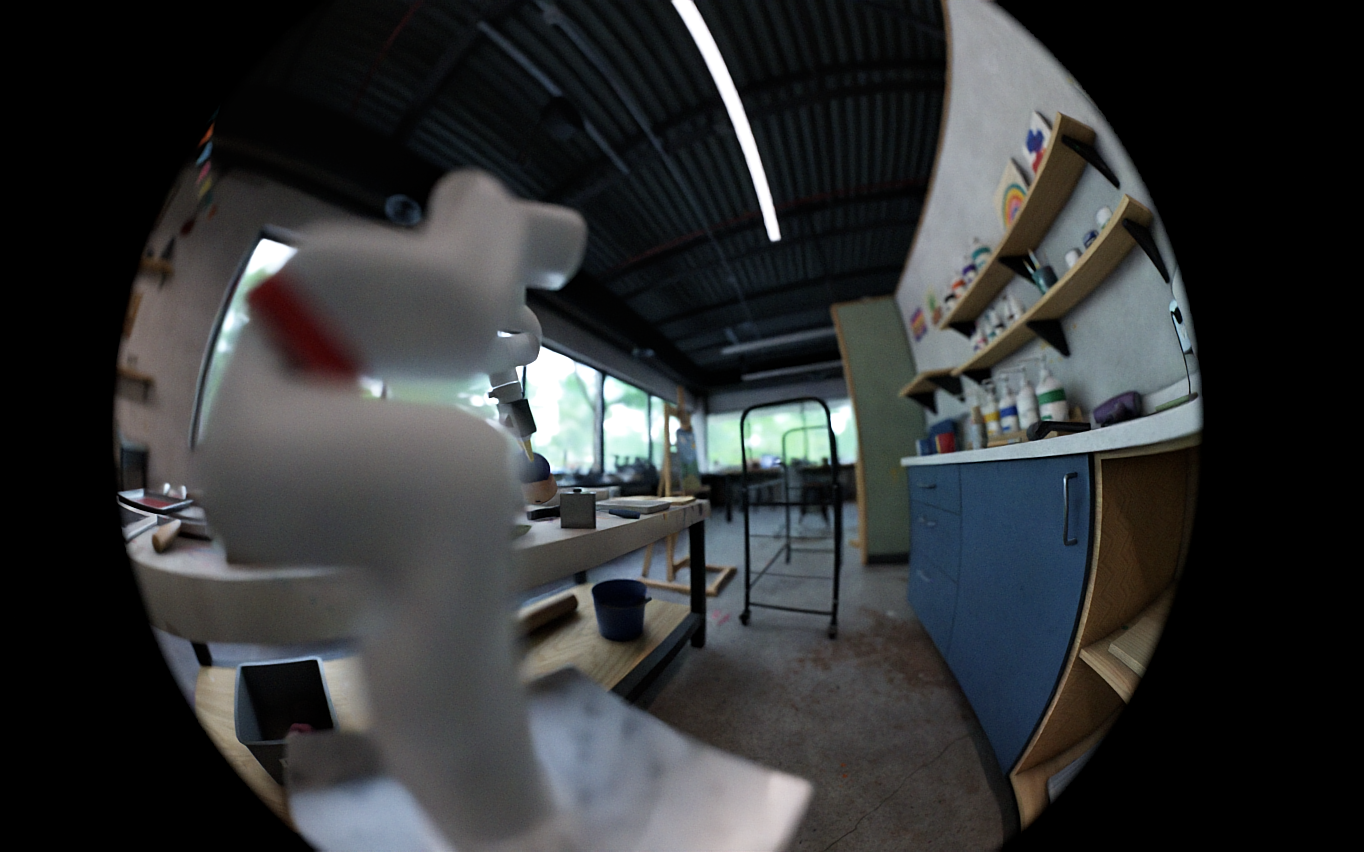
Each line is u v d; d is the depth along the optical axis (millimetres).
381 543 73
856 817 209
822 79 1155
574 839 71
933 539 859
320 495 59
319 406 68
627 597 1174
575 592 1448
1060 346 408
